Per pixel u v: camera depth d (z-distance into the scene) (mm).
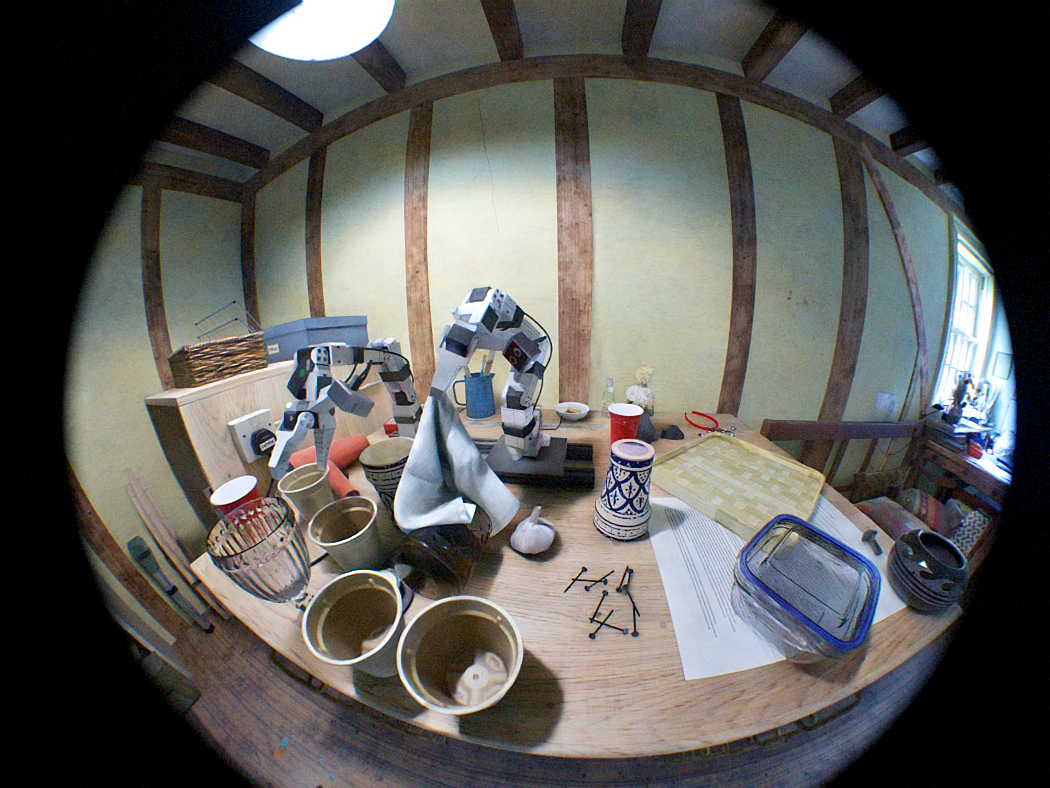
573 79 468
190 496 377
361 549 247
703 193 578
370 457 338
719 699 123
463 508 273
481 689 156
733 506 361
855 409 715
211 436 269
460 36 351
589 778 328
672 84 430
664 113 487
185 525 562
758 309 679
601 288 738
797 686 104
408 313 827
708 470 472
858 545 220
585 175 608
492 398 811
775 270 620
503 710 140
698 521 354
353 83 433
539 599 255
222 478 285
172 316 509
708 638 184
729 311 700
